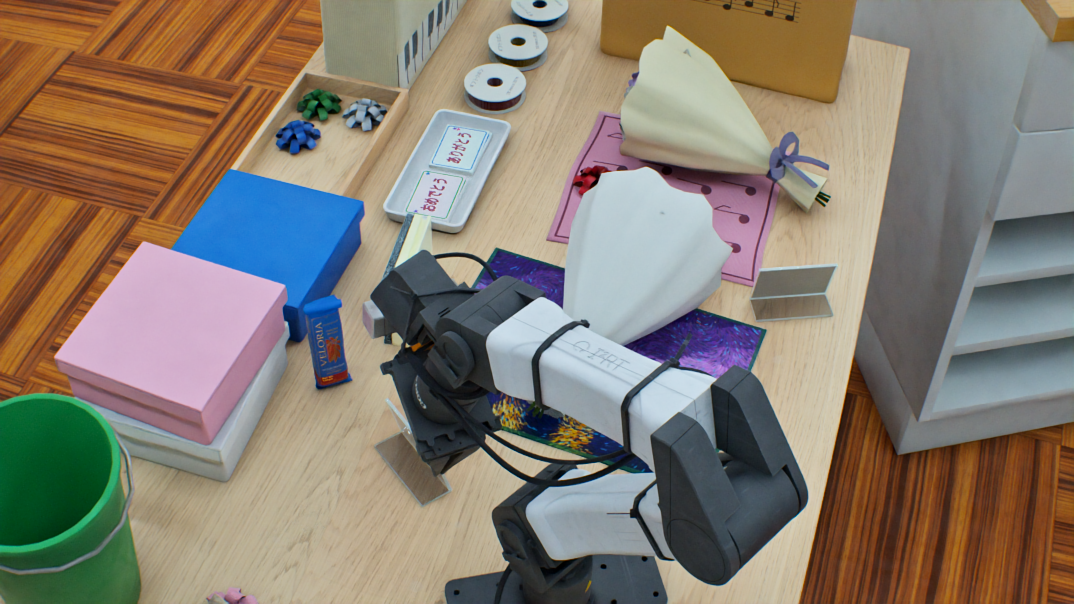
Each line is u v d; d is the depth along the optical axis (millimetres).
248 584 1274
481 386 1093
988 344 2120
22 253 2593
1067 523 2231
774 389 1465
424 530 1327
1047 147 1796
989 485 2286
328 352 1406
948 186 2008
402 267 1137
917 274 2162
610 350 1012
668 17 1793
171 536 1307
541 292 1083
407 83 1776
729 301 1552
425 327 1140
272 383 1427
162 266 1389
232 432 1330
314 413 1421
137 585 1239
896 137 2172
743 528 946
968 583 2147
